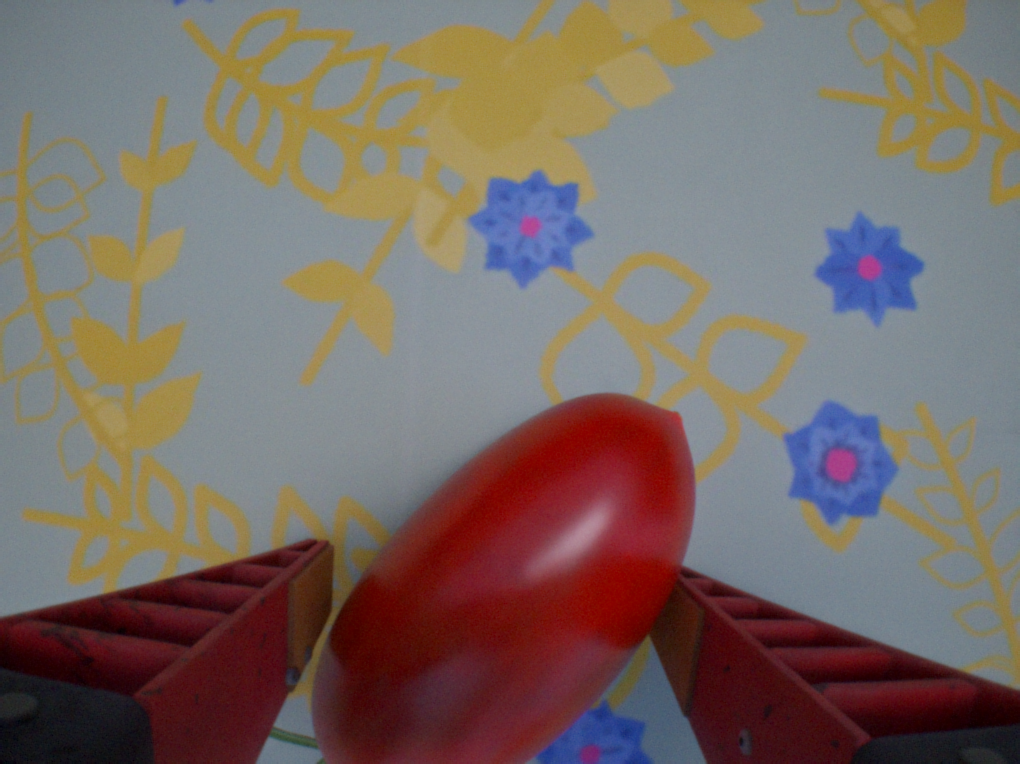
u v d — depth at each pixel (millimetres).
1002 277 144
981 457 141
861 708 66
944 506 140
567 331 146
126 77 155
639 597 97
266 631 86
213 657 67
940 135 148
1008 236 145
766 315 145
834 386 143
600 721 138
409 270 148
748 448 143
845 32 151
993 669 136
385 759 99
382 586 104
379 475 144
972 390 142
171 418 147
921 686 67
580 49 152
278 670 92
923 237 146
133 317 149
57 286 151
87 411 148
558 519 95
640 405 107
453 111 152
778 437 143
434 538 102
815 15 152
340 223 150
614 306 146
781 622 90
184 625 75
